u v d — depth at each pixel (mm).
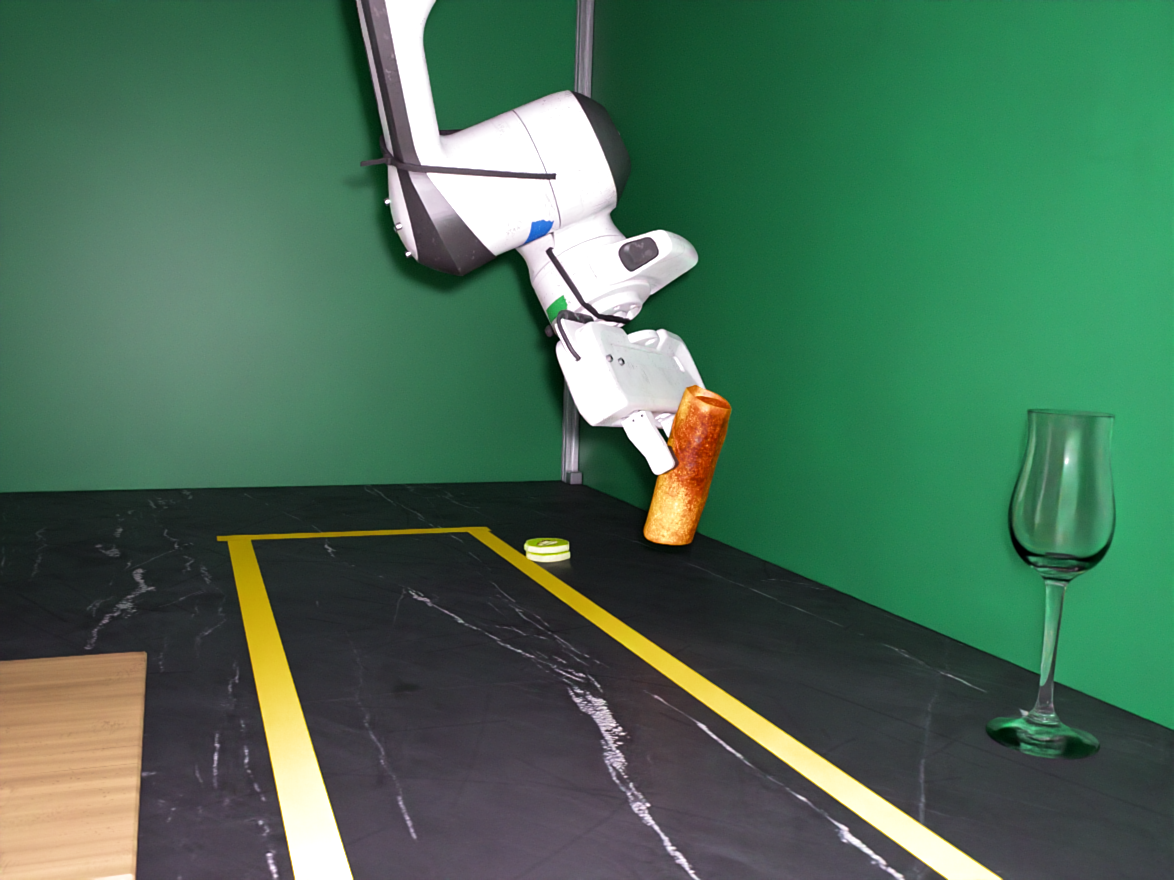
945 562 816
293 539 1084
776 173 1038
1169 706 631
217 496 1321
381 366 1443
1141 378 649
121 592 856
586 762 557
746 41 1089
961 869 456
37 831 439
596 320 860
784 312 1027
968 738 608
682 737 596
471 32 1435
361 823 480
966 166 790
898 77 863
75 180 1281
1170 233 628
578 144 768
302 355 1403
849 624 840
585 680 686
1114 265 667
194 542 1053
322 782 521
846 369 934
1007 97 751
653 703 648
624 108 1380
